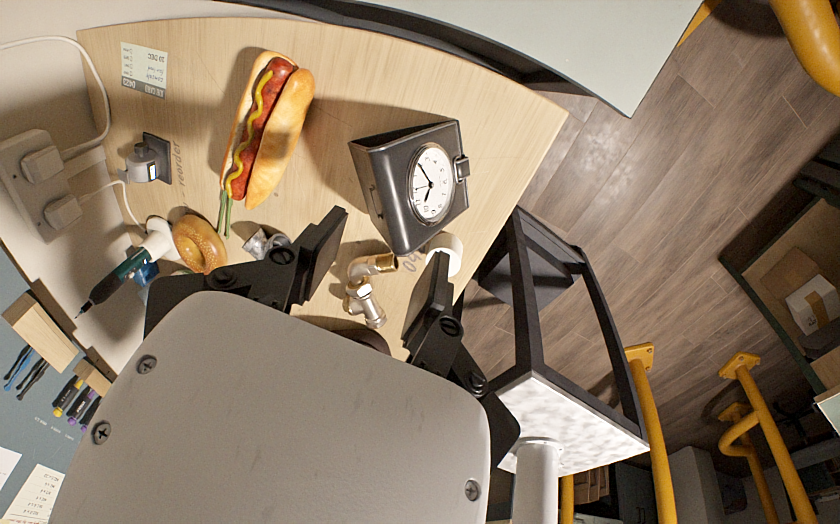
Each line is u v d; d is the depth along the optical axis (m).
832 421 0.319
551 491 0.478
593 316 1.259
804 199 0.440
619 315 1.198
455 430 0.070
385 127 0.211
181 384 0.052
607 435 0.479
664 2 0.110
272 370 0.062
